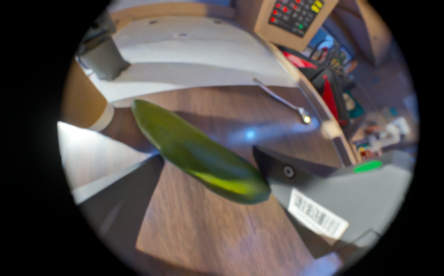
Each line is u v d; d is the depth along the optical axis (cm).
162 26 21.8
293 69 21.0
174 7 27.2
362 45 56.6
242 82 15.7
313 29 33.2
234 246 5.8
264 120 12.7
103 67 7.2
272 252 6.0
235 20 41.6
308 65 20.1
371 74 81.0
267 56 24.3
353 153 46.7
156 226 5.1
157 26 21.4
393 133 37.0
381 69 65.4
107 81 9.0
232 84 14.8
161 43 16.4
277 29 32.9
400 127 35.2
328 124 16.1
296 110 15.6
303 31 34.1
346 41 71.0
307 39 38.8
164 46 16.0
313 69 19.7
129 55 12.6
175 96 10.9
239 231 6.6
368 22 21.7
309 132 14.2
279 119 13.5
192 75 13.7
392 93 59.9
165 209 6.0
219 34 24.9
